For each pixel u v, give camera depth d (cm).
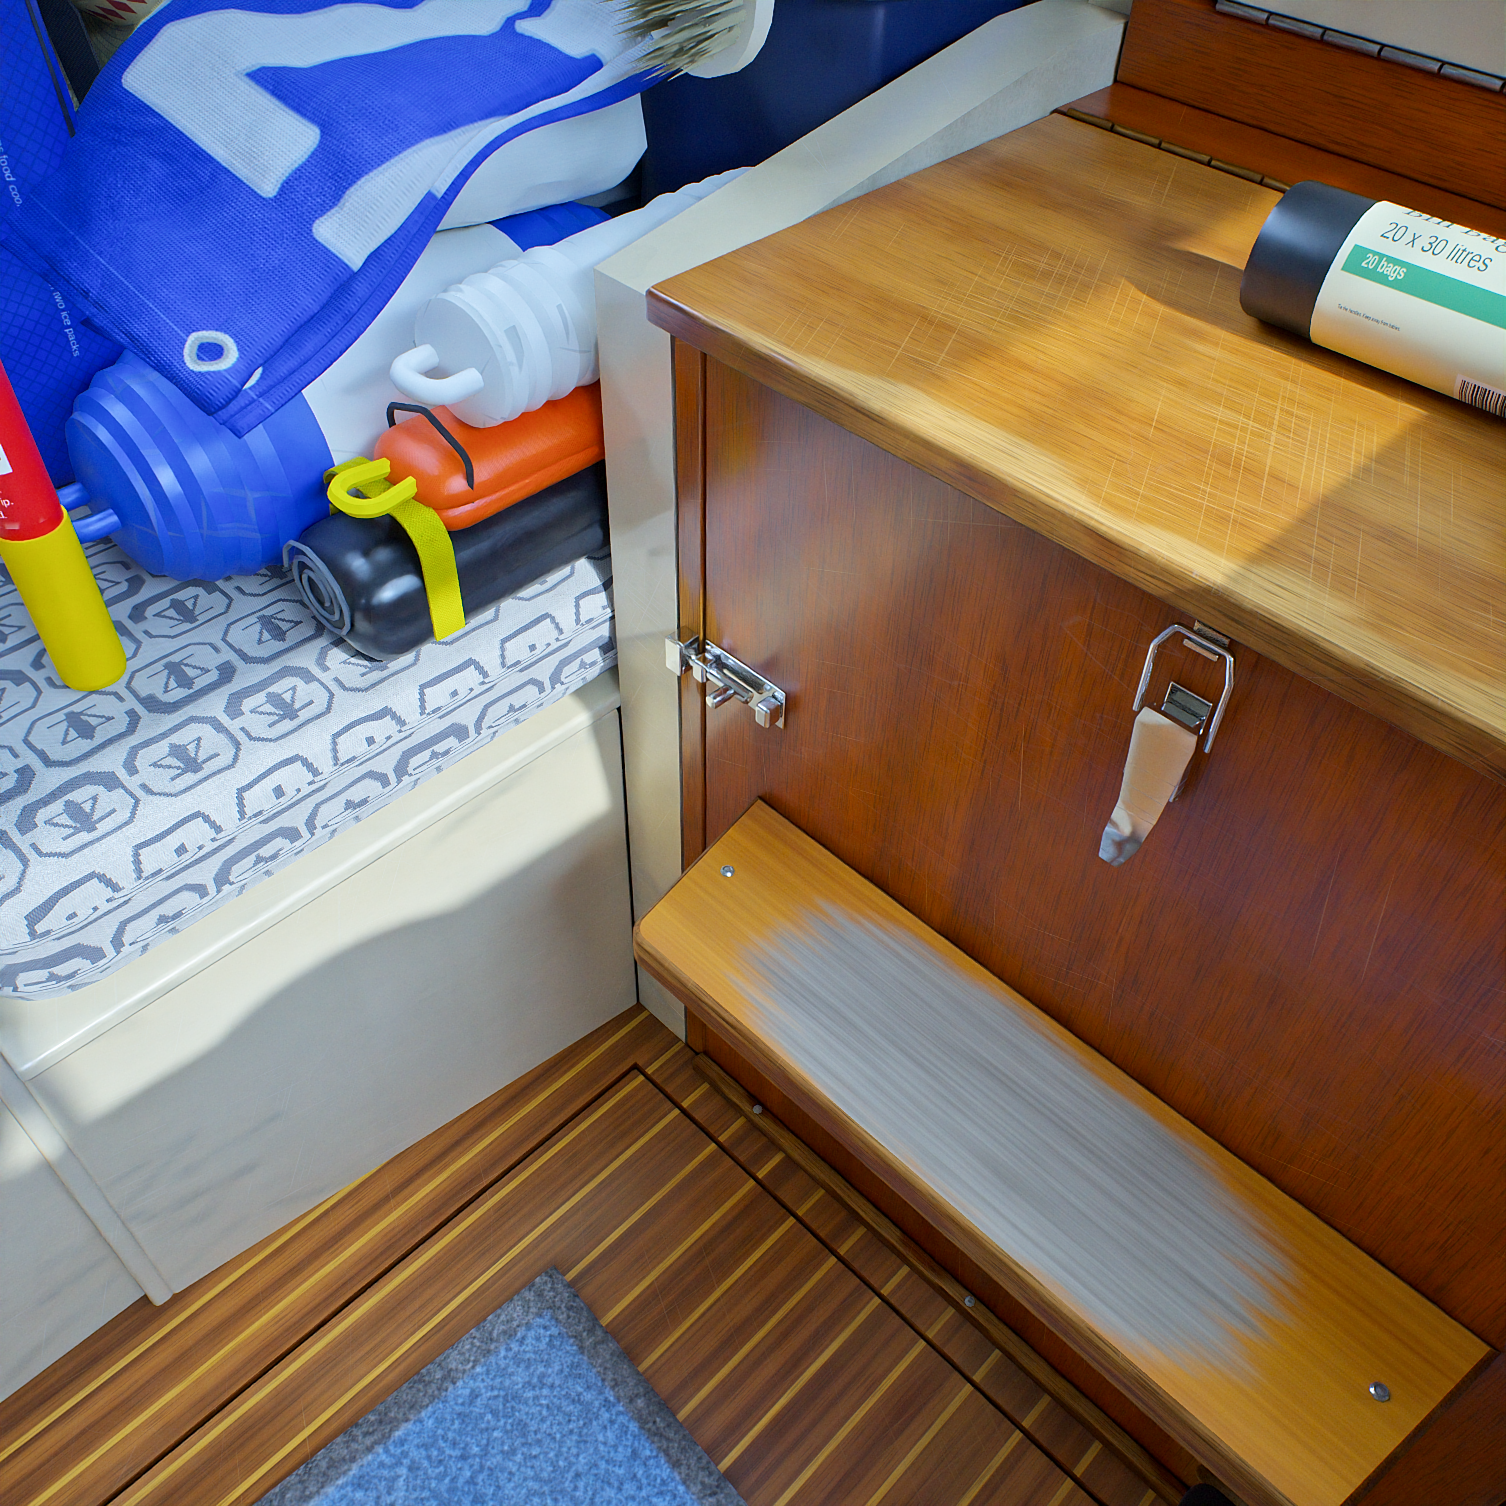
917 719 62.6
